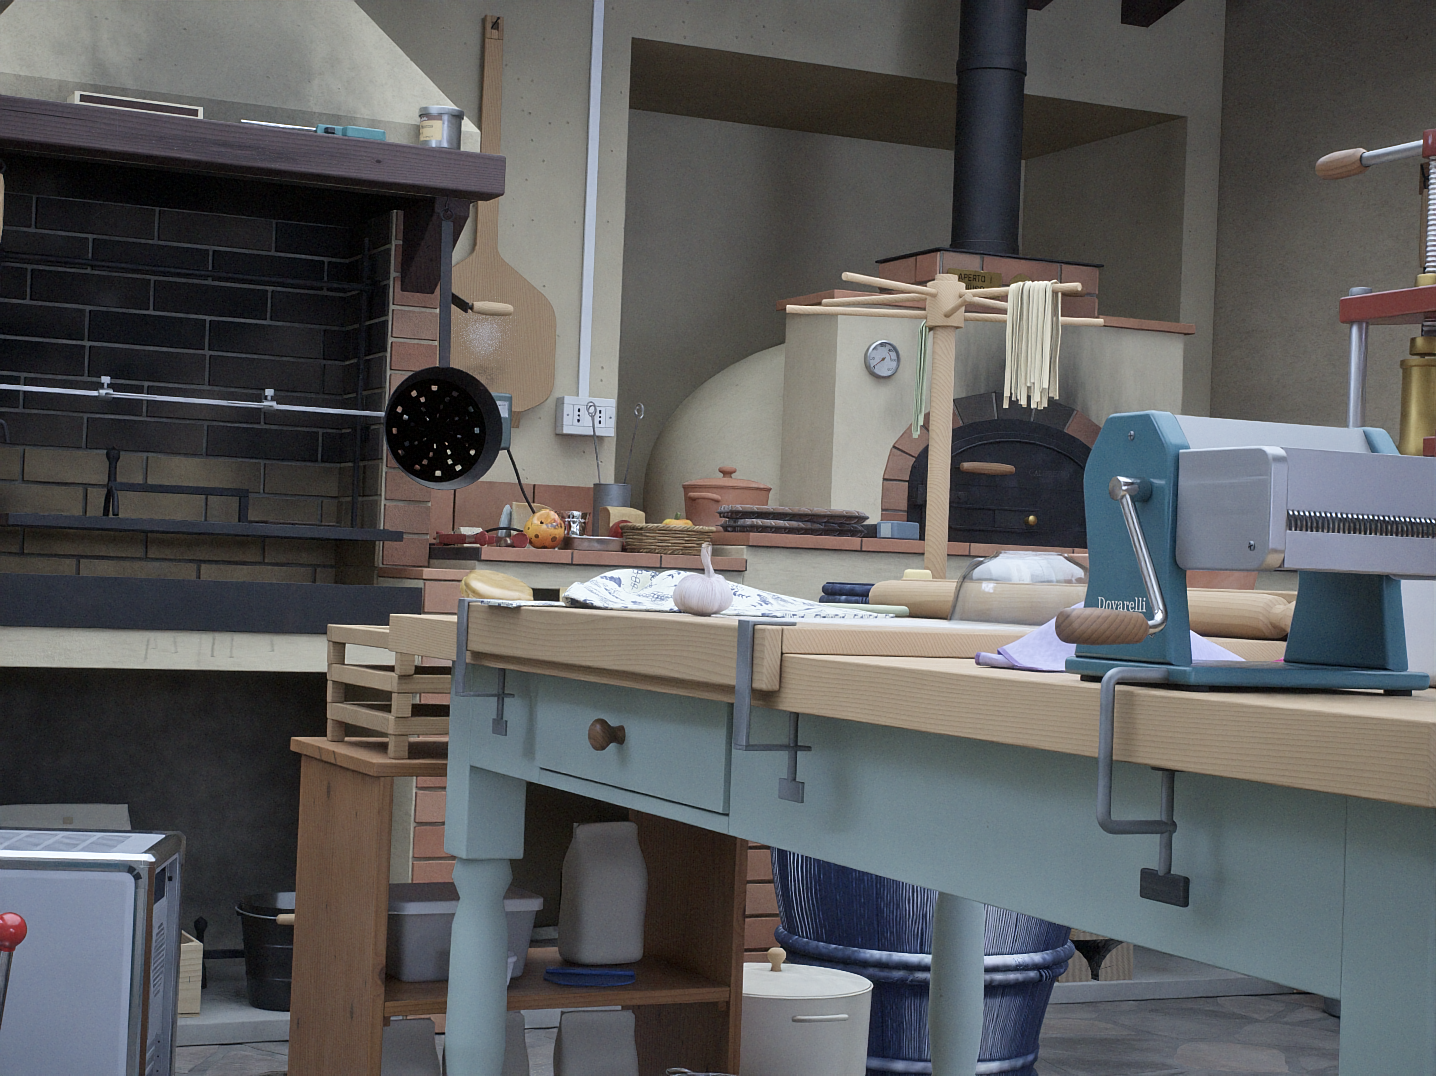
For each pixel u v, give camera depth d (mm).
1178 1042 4588
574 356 5201
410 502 4625
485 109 5075
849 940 3851
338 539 4712
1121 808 1565
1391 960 1323
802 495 5088
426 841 4348
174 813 4732
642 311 6082
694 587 2191
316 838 3109
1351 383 2337
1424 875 1302
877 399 5014
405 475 4608
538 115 5163
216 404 4391
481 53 5107
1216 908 1470
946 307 2953
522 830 2776
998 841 1701
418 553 4620
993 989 3847
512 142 5138
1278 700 1388
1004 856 1693
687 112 6084
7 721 4595
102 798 4672
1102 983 4991
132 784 4696
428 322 4627
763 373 5428
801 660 1858
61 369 4625
